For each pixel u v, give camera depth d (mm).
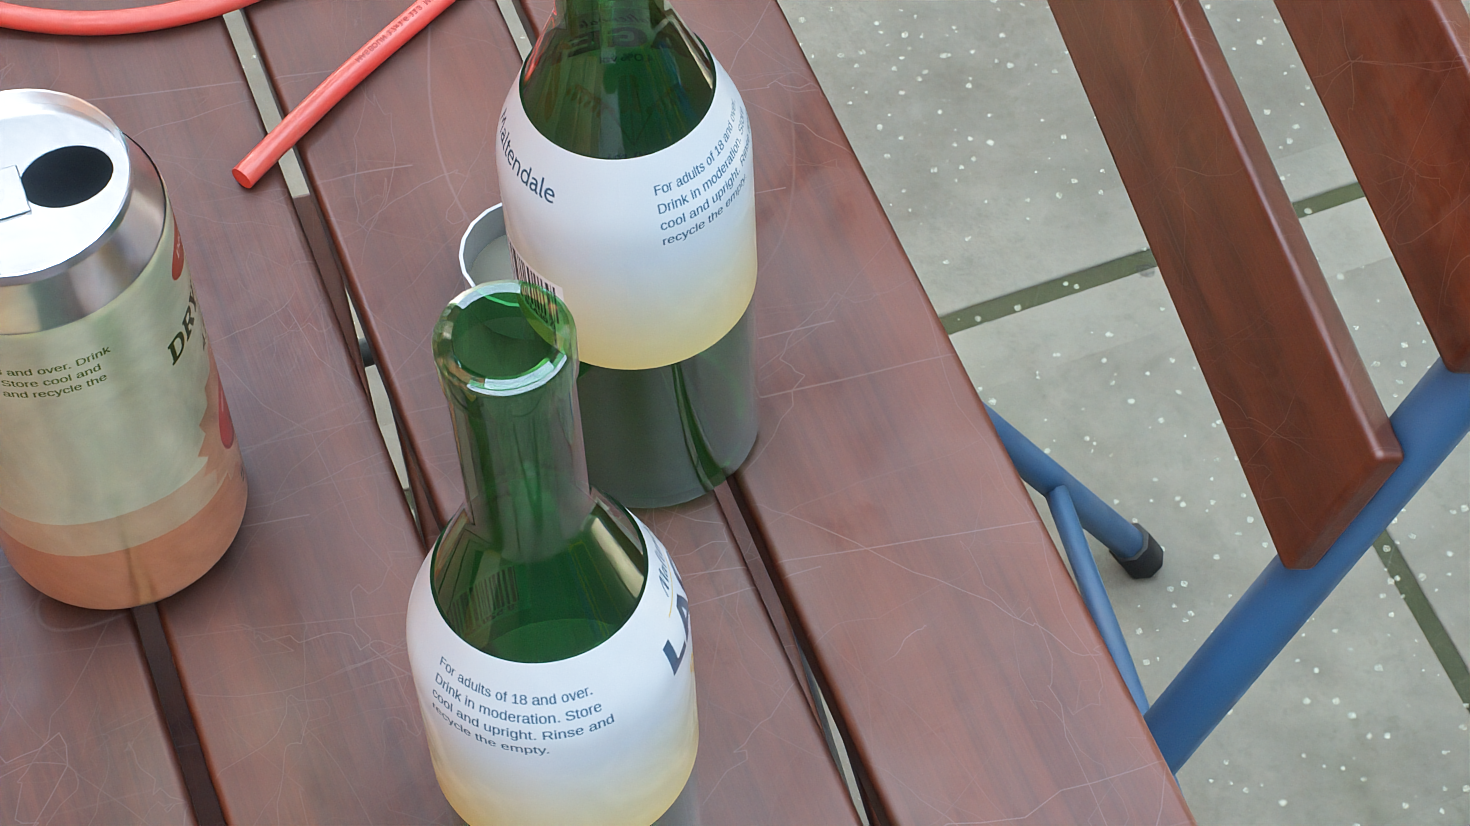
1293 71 1885
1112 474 1732
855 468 878
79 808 826
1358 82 891
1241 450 937
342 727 837
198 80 960
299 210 1259
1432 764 1631
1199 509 1718
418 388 896
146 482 805
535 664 682
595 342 806
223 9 969
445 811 823
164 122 951
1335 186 1838
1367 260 1807
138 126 951
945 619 851
